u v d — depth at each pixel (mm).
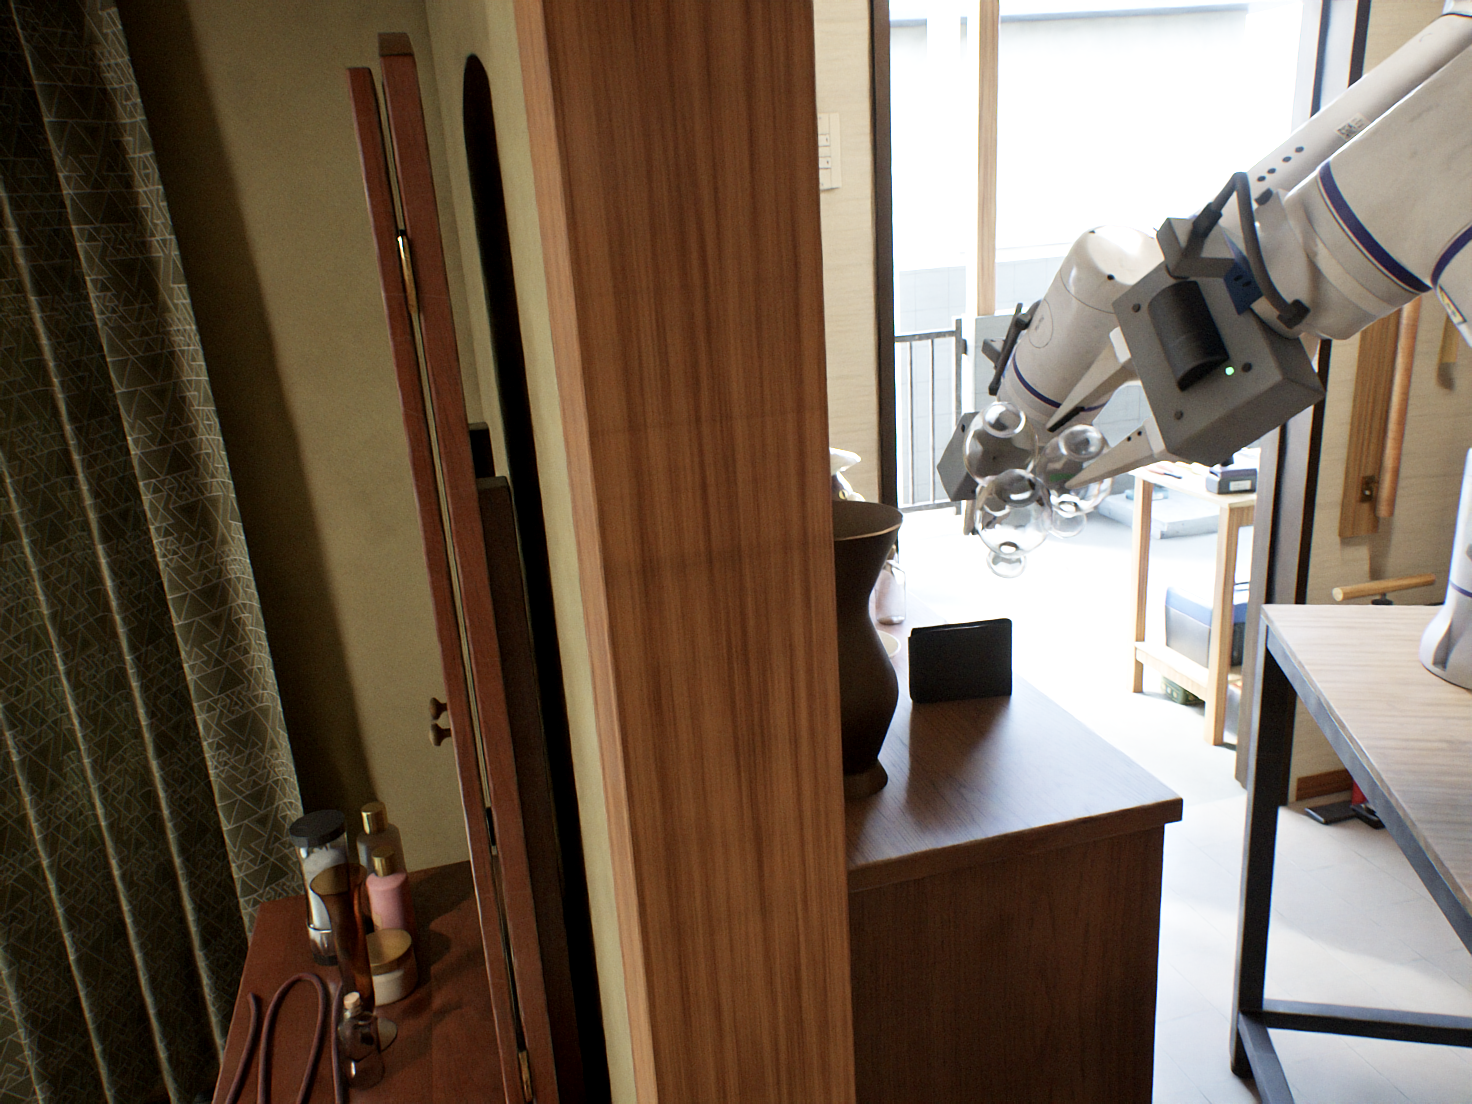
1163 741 3054
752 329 544
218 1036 1915
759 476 567
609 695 599
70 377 1587
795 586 589
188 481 1684
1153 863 1027
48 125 1480
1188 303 757
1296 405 729
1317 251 676
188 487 1684
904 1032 1007
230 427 1766
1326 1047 1987
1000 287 6369
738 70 510
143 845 1847
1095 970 1045
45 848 1747
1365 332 2398
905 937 978
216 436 1677
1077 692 3371
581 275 516
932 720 1177
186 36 1610
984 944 1003
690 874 621
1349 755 1334
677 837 613
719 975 645
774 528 577
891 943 976
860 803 1028
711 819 615
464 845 2069
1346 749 1344
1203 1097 1896
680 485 557
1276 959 2206
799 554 584
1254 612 2669
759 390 554
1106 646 3682
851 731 1005
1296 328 726
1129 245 973
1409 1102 1868
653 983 635
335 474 1826
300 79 1660
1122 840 1011
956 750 1112
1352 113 1137
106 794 1759
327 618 1888
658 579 568
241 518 1808
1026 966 1022
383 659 1932
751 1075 671
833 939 659
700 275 531
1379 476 2513
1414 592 2651
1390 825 1210
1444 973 2148
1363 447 2479
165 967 1896
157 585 1755
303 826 1357
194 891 1840
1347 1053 1972
